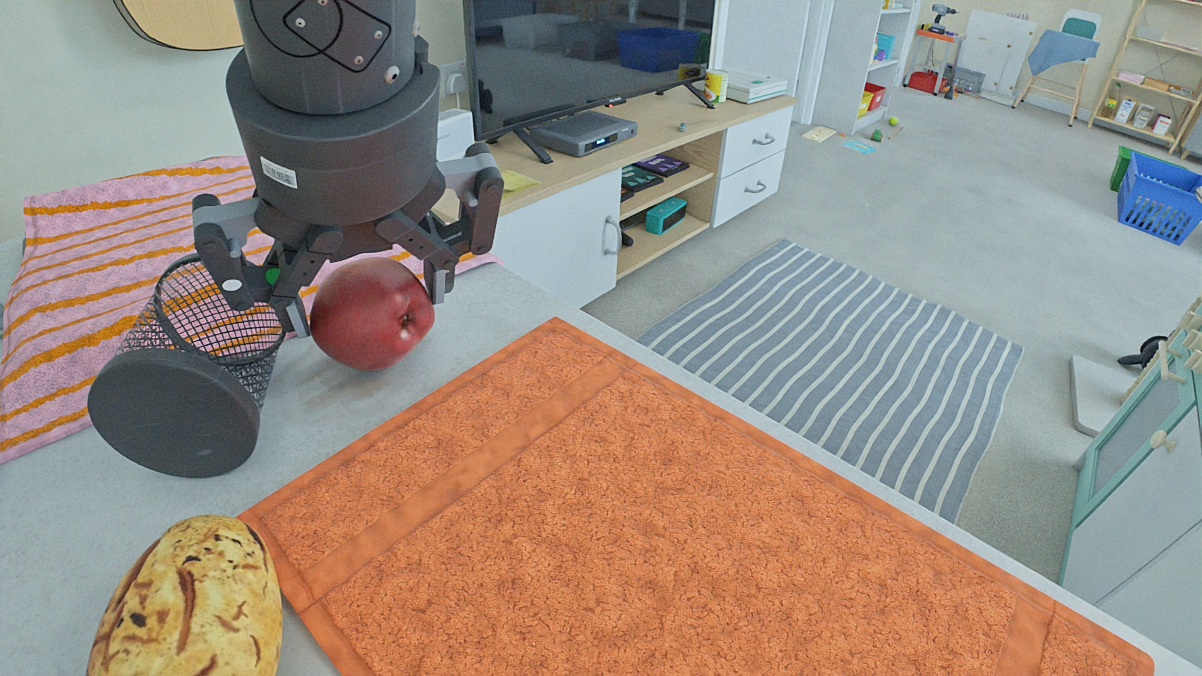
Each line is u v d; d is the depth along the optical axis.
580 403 0.309
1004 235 2.150
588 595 0.222
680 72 1.694
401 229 0.241
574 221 1.336
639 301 1.672
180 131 0.954
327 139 0.162
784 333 1.554
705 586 0.225
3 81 0.702
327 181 0.177
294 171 0.172
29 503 0.239
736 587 0.224
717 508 0.256
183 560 0.171
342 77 0.154
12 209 0.786
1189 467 0.653
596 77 1.440
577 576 0.228
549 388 0.317
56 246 0.387
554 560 0.234
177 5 0.743
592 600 0.220
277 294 0.252
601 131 1.381
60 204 0.394
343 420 0.299
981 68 4.505
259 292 0.252
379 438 0.284
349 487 0.259
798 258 1.882
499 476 0.269
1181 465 0.678
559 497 0.260
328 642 0.199
